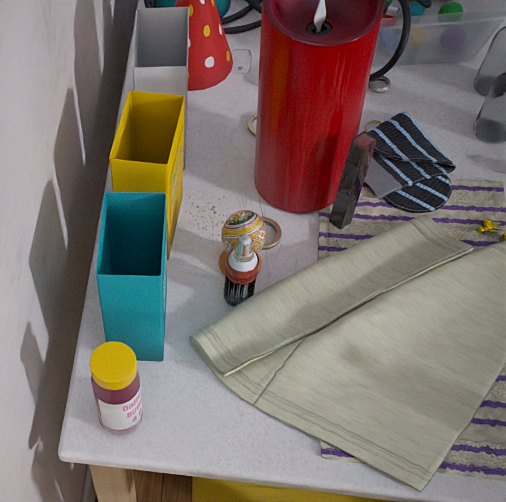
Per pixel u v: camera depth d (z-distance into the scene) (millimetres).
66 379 921
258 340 737
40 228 724
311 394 713
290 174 789
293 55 671
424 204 818
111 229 731
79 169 901
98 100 998
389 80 922
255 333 741
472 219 807
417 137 855
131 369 632
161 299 663
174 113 763
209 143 906
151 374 751
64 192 824
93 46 931
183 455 704
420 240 783
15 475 701
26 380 715
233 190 864
